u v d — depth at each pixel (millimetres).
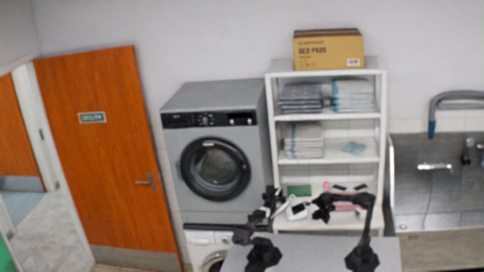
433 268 2460
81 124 3112
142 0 2738
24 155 5056
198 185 2617
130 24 2834
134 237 3522
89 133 3132
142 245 3545
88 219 3562
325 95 2792
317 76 2745
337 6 2510
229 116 2387
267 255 2305
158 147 3241
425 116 2701
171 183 3370
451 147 2730
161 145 3228
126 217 3435
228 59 2817
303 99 2541
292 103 2531
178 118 2458
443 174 2834
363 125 2830
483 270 2511
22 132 4892
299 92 2583
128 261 3687
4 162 5197
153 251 3547
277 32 2667
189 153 2498
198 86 2804
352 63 2352
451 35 2415
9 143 5023
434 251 2399
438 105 2511
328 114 2496
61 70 2936
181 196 2713
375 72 2312
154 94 3044
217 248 2855
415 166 2855
